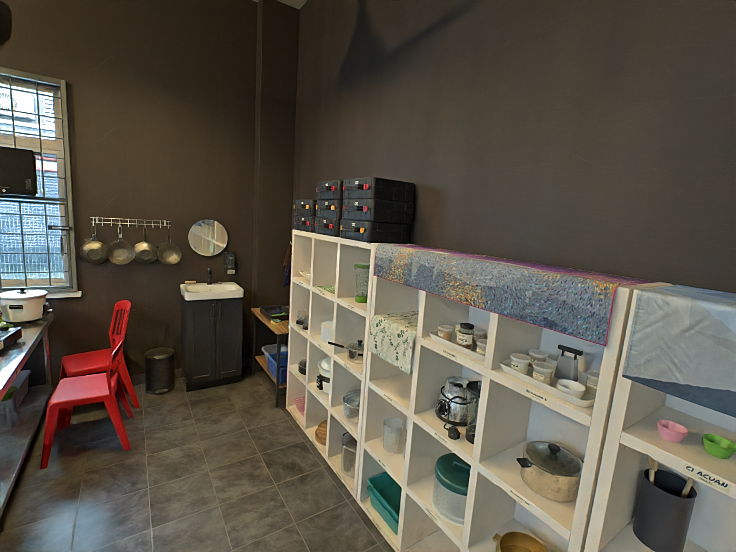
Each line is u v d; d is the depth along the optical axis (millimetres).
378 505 2098
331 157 3094
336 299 2393
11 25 2629
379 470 2260
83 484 2220
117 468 2372
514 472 1394
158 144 3247
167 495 2183
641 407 1065
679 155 1143
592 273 1290
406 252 1755
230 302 3442
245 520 2048
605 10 1307
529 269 1233
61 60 2806
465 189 1873
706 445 931
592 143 1356
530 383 1261
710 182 1084
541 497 1273
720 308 829
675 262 1159
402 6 2254
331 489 2327
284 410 3214
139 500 2131
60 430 2714
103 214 3113
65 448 2524
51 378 2966
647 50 1205
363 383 2138
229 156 3590
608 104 1307
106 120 3017
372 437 2179
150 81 3137
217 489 2258
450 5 1924
